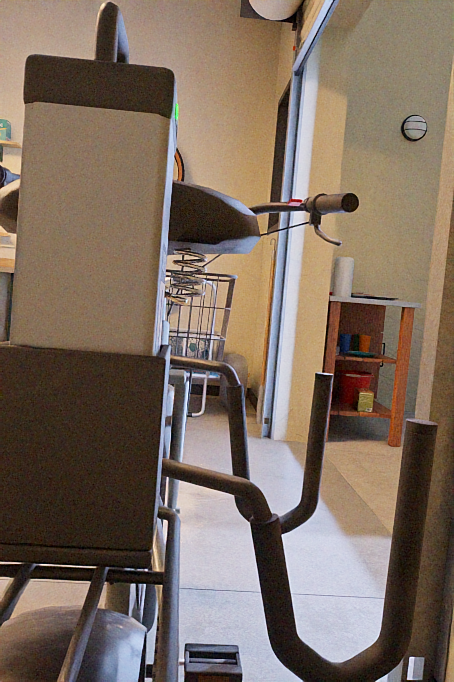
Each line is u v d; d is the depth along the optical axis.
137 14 4.981
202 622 1.675
